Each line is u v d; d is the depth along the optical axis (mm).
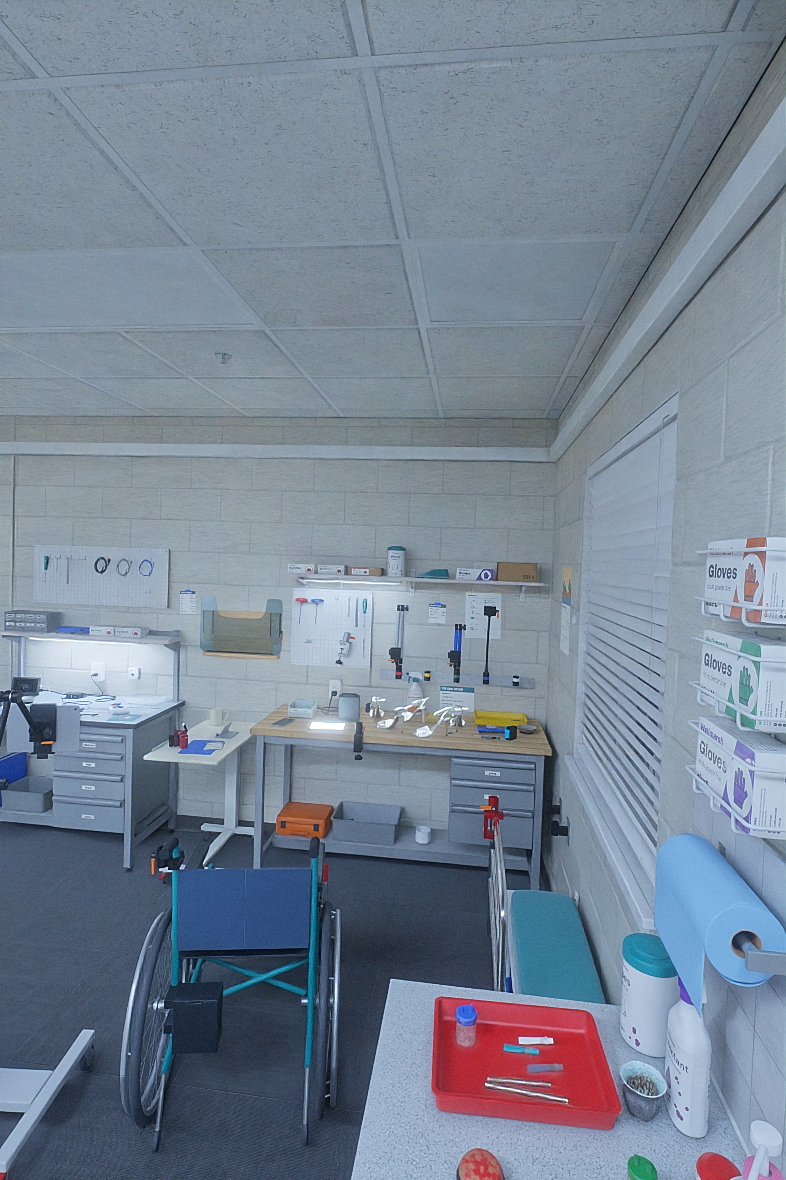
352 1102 2046
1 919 2985
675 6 951
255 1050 2247
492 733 3382
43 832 3914
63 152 1352
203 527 3941
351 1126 1959
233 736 3565
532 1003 1280
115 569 3996
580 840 2475
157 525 3979
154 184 1458
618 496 2197
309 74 1115
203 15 996
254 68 1108
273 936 2002
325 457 3781
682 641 1378
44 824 3753
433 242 1690
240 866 3572
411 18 988
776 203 1012
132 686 4030
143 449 3923
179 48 1062
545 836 3517
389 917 3113
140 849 3735
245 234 1670
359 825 3528
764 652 846
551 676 3524
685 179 1372
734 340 1158
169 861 1934
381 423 3781
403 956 2810
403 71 1096
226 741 3465
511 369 2749
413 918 3111
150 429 3967
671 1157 955
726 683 950
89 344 2608
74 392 3415
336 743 3292
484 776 3194
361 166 1365
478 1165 897
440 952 2848
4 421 4092
